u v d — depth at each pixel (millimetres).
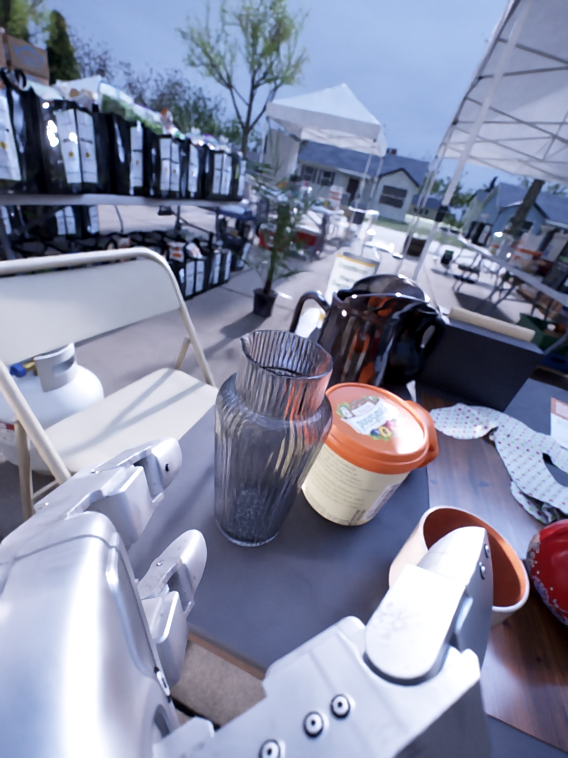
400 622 65
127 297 740
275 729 51
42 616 51
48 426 885
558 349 2536
